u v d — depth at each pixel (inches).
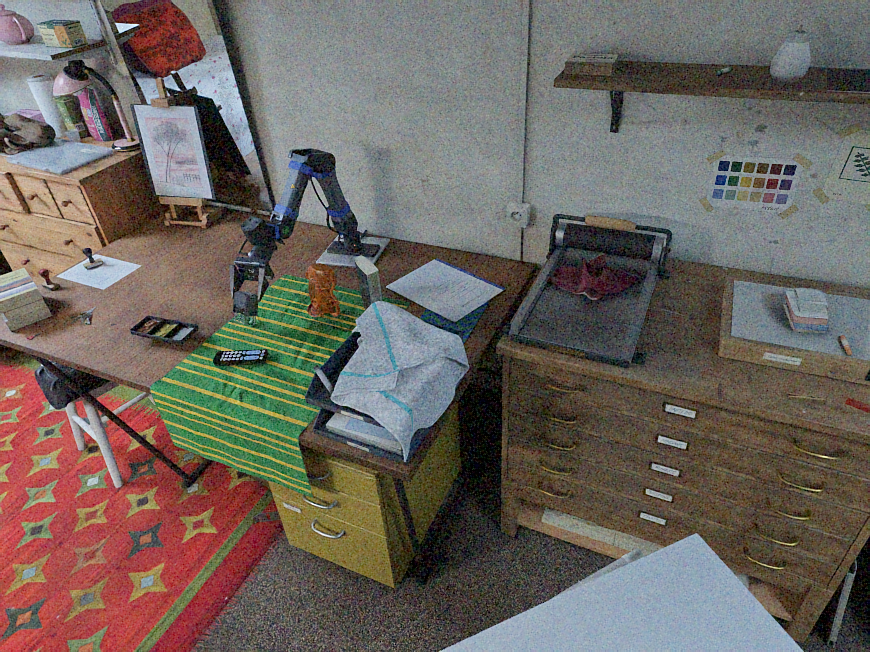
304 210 94.59
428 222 85.69
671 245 72.42
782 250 67.42
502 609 73.38
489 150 75.37
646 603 38.17
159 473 93.50
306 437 58.31
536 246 80.40
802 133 60.28
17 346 73.77
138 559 81.79
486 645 36.67
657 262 68.37
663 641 36.33
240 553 81.46
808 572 62.09
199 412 63.56
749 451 56.57
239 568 79.70
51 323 76.55
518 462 71.85
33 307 75.81
